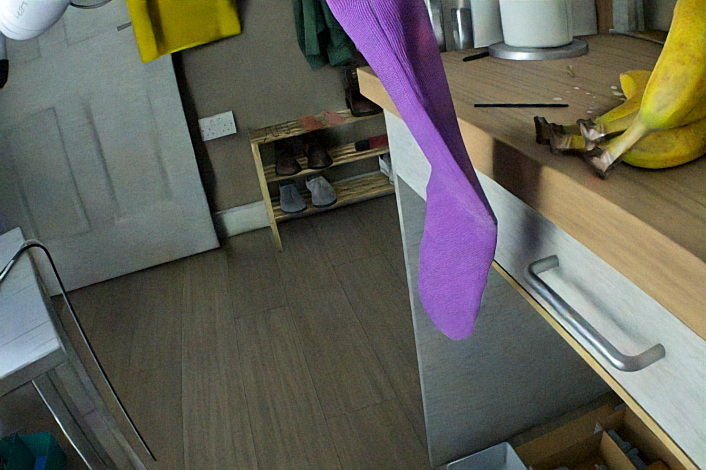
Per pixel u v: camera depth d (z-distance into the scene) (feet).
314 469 3.713
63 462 3.773
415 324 2.974
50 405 1.191
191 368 4.993
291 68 6.943
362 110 6.521
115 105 6.073
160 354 5.252
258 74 6.847
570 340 1.308
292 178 7.569
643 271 0.813
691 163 0.963
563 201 1.024
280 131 6.654
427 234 1.415
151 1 5.374
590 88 1.566
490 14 2.242
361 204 7.868
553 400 3.651
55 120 5.863
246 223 7.582
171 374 4.934
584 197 0.945
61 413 1.218
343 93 7.288
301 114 7.239
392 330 5.137
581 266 1.184
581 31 7.912
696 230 0.737
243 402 4.482
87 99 5.922
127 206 6.621
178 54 6.417
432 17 2.476
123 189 6.518
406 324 5.187
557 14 2.025
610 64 1.874
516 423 3.625
